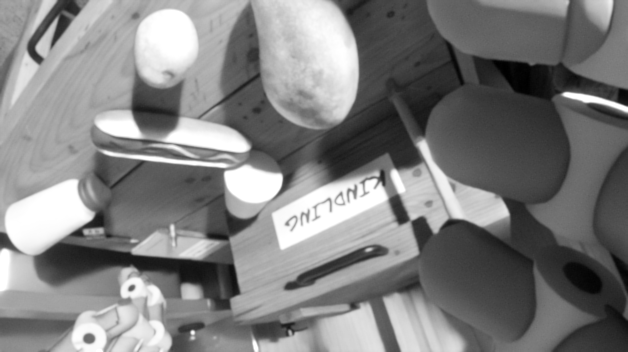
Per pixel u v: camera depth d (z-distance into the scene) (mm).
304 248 425
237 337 840
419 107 398
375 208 392
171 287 748
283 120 365
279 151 415
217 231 572
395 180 389
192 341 910
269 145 398
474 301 75
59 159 312
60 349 264
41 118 262
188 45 204
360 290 443
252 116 345
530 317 69
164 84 214
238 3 233
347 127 410
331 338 834
